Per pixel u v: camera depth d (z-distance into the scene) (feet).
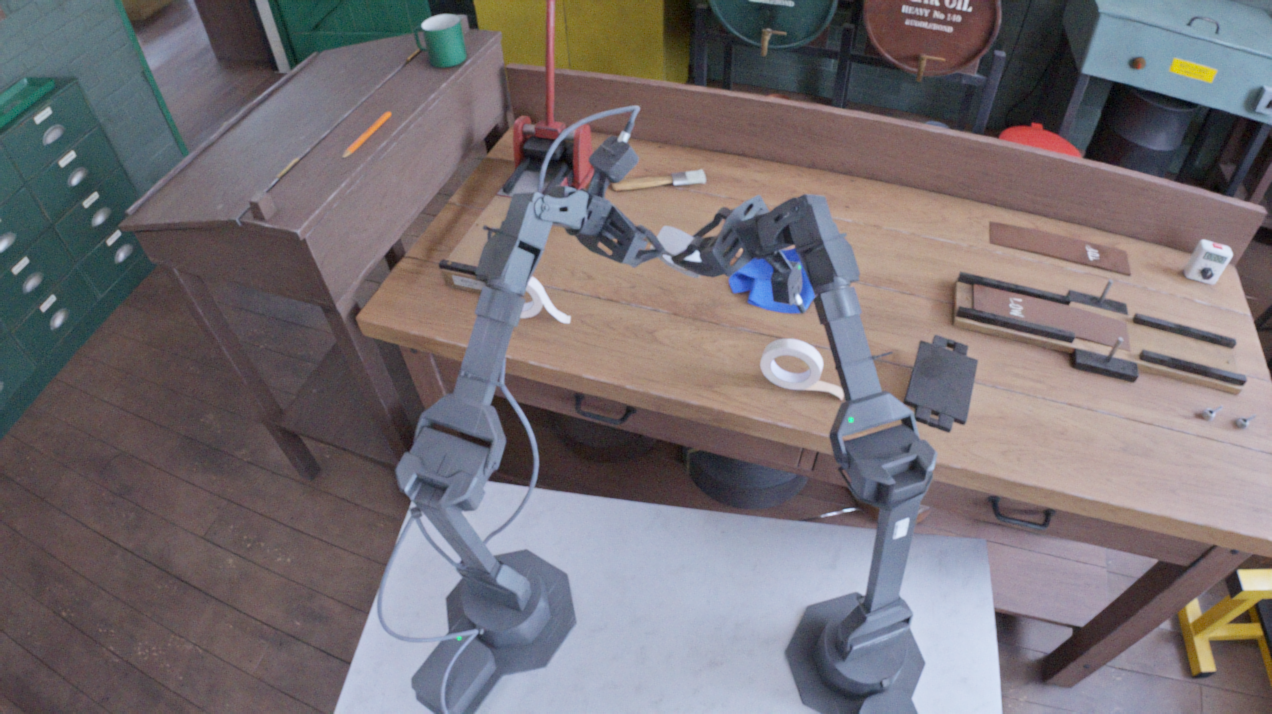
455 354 4.212
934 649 3.464
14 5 6.969
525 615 3.423
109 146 7.840
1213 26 6.801
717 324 4.166
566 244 4.668
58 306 7.641
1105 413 3.625
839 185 5.001
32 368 7.425
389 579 3.841
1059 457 3.453
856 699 3.275
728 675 3.447
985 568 3.737
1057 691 5.183
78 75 8.153
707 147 5.308
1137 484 3.312
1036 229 4.610
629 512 4.083
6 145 6.483
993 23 7.282
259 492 6.738
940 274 4.370
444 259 4.336
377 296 4.418
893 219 4.737
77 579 6.062
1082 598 5.052
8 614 5.772
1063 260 4.432
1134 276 4.318
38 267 7.255
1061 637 5.479
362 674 3.483
